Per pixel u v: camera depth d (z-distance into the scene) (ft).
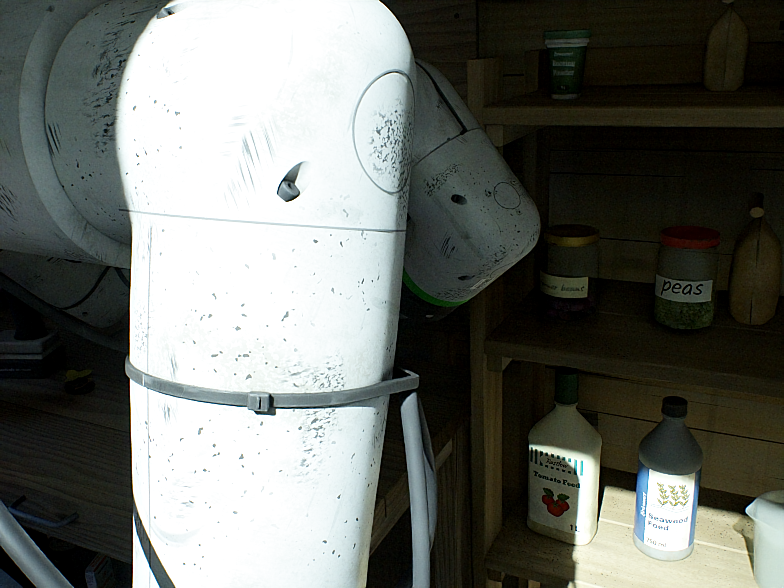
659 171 3.597
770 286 3.042
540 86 3.406
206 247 0.820
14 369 4.341
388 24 0.862
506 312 4.194
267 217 0.811
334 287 0.846
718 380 2.704
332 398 0.863
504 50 3.746
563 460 3.352
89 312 3.649
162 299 0.851
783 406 3.682
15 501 3.658
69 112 0.906
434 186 2.253
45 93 0.929
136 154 0.863
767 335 2.990
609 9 3.474
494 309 3.163
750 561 3.308
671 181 3.587
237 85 0.797
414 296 2.570
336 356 0.862
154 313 0.862
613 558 3.370
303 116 0.804
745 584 3.176
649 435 3.286
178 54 0.829
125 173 0.886
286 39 0.799
